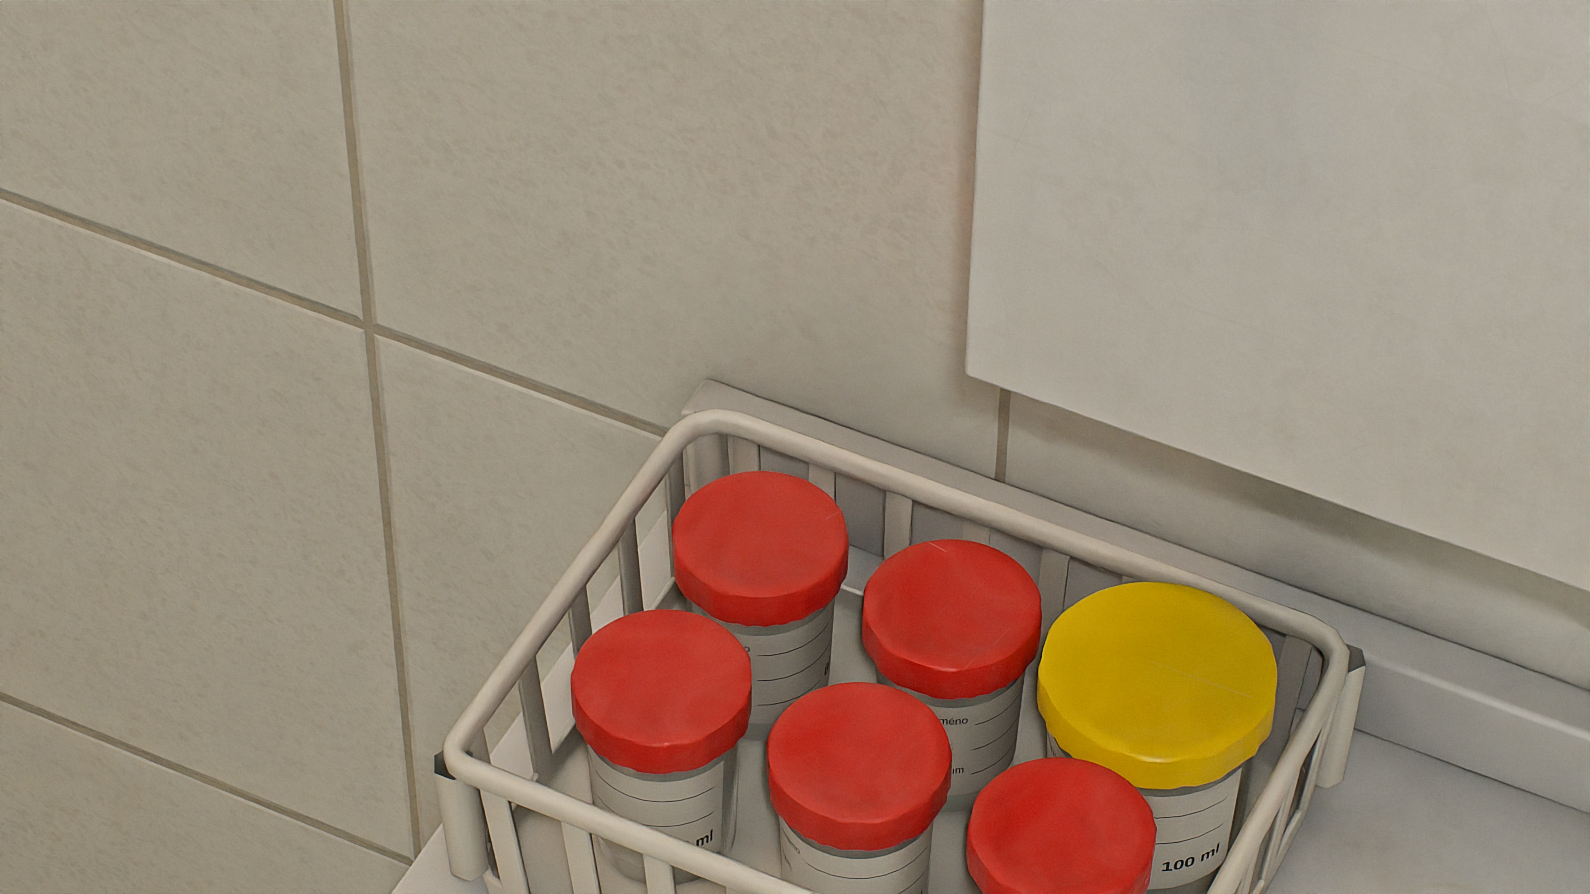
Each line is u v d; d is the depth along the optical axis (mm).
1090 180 844
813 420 1133
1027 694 1099
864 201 1071
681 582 1052
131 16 1157
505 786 1005
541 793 1002
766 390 1138
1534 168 788
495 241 1149
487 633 1273
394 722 1329
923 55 1027
